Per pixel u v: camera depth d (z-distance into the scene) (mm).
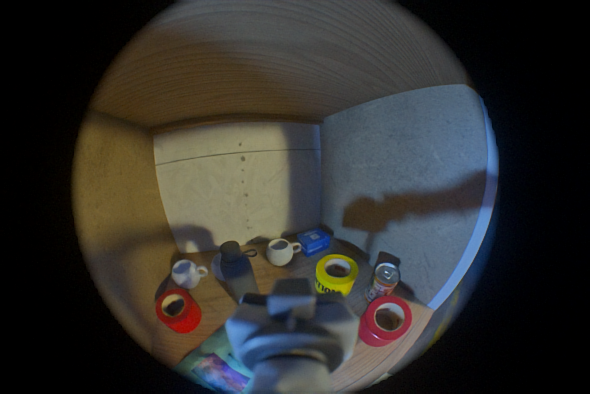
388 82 184
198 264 412
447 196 151
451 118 109
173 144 380
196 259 438
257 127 488
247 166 507
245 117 429
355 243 454
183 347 95
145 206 283
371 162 358
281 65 179
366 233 401
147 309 125
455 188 131
